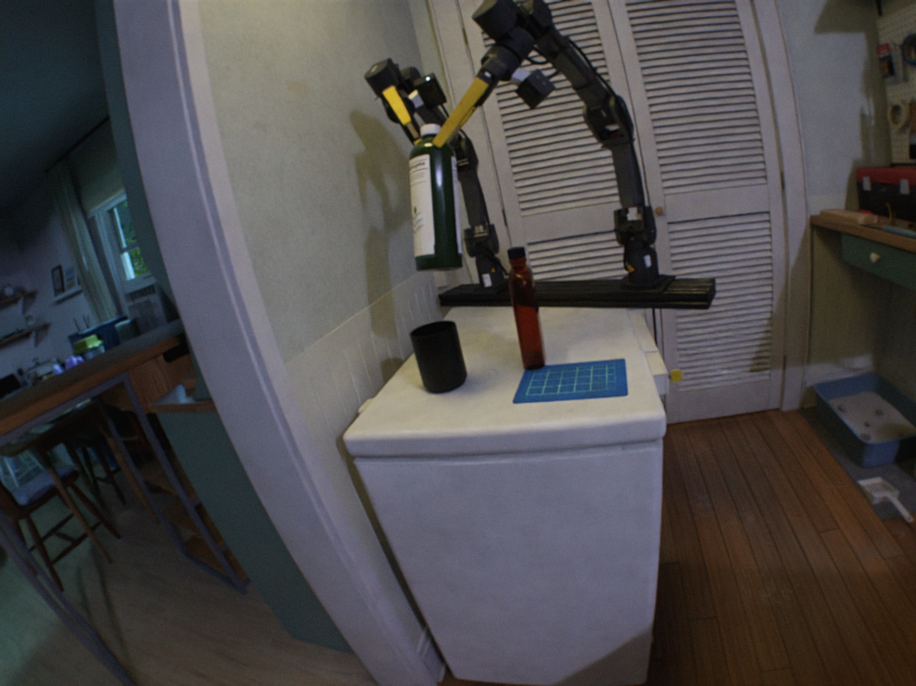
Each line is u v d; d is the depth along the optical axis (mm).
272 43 674
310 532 713
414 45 1491
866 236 1035
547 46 701
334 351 814
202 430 843
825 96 1228
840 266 1434
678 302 892
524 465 621
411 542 739
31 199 2401
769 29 1187
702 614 952
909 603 694
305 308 745
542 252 1749
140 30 452
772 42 1203
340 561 724
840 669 644
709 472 1496
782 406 1686
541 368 765
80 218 2121
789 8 1144
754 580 989
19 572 1423
